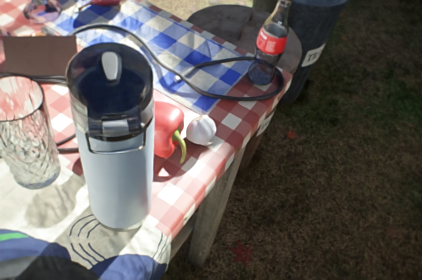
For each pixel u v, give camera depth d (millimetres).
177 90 699
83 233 510
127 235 516
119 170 397
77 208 531
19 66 665
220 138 644
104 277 478
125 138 360
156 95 686
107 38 763
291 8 1548
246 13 1364
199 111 674
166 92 692
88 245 501
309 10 1528
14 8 784
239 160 947
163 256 533
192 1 2506
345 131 1952
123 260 494
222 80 730
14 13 775
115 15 813
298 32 1630
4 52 658
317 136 1910
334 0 1539
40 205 527
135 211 478
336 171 1790
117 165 390
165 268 591
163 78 714
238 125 667
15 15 771
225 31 1265
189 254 1380
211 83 722
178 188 573
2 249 484
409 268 1532
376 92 2155
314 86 2131
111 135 352
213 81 726
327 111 2024
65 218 520
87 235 509
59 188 547
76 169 570
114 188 423
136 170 411
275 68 766
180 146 622
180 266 1413
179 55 759
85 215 526
